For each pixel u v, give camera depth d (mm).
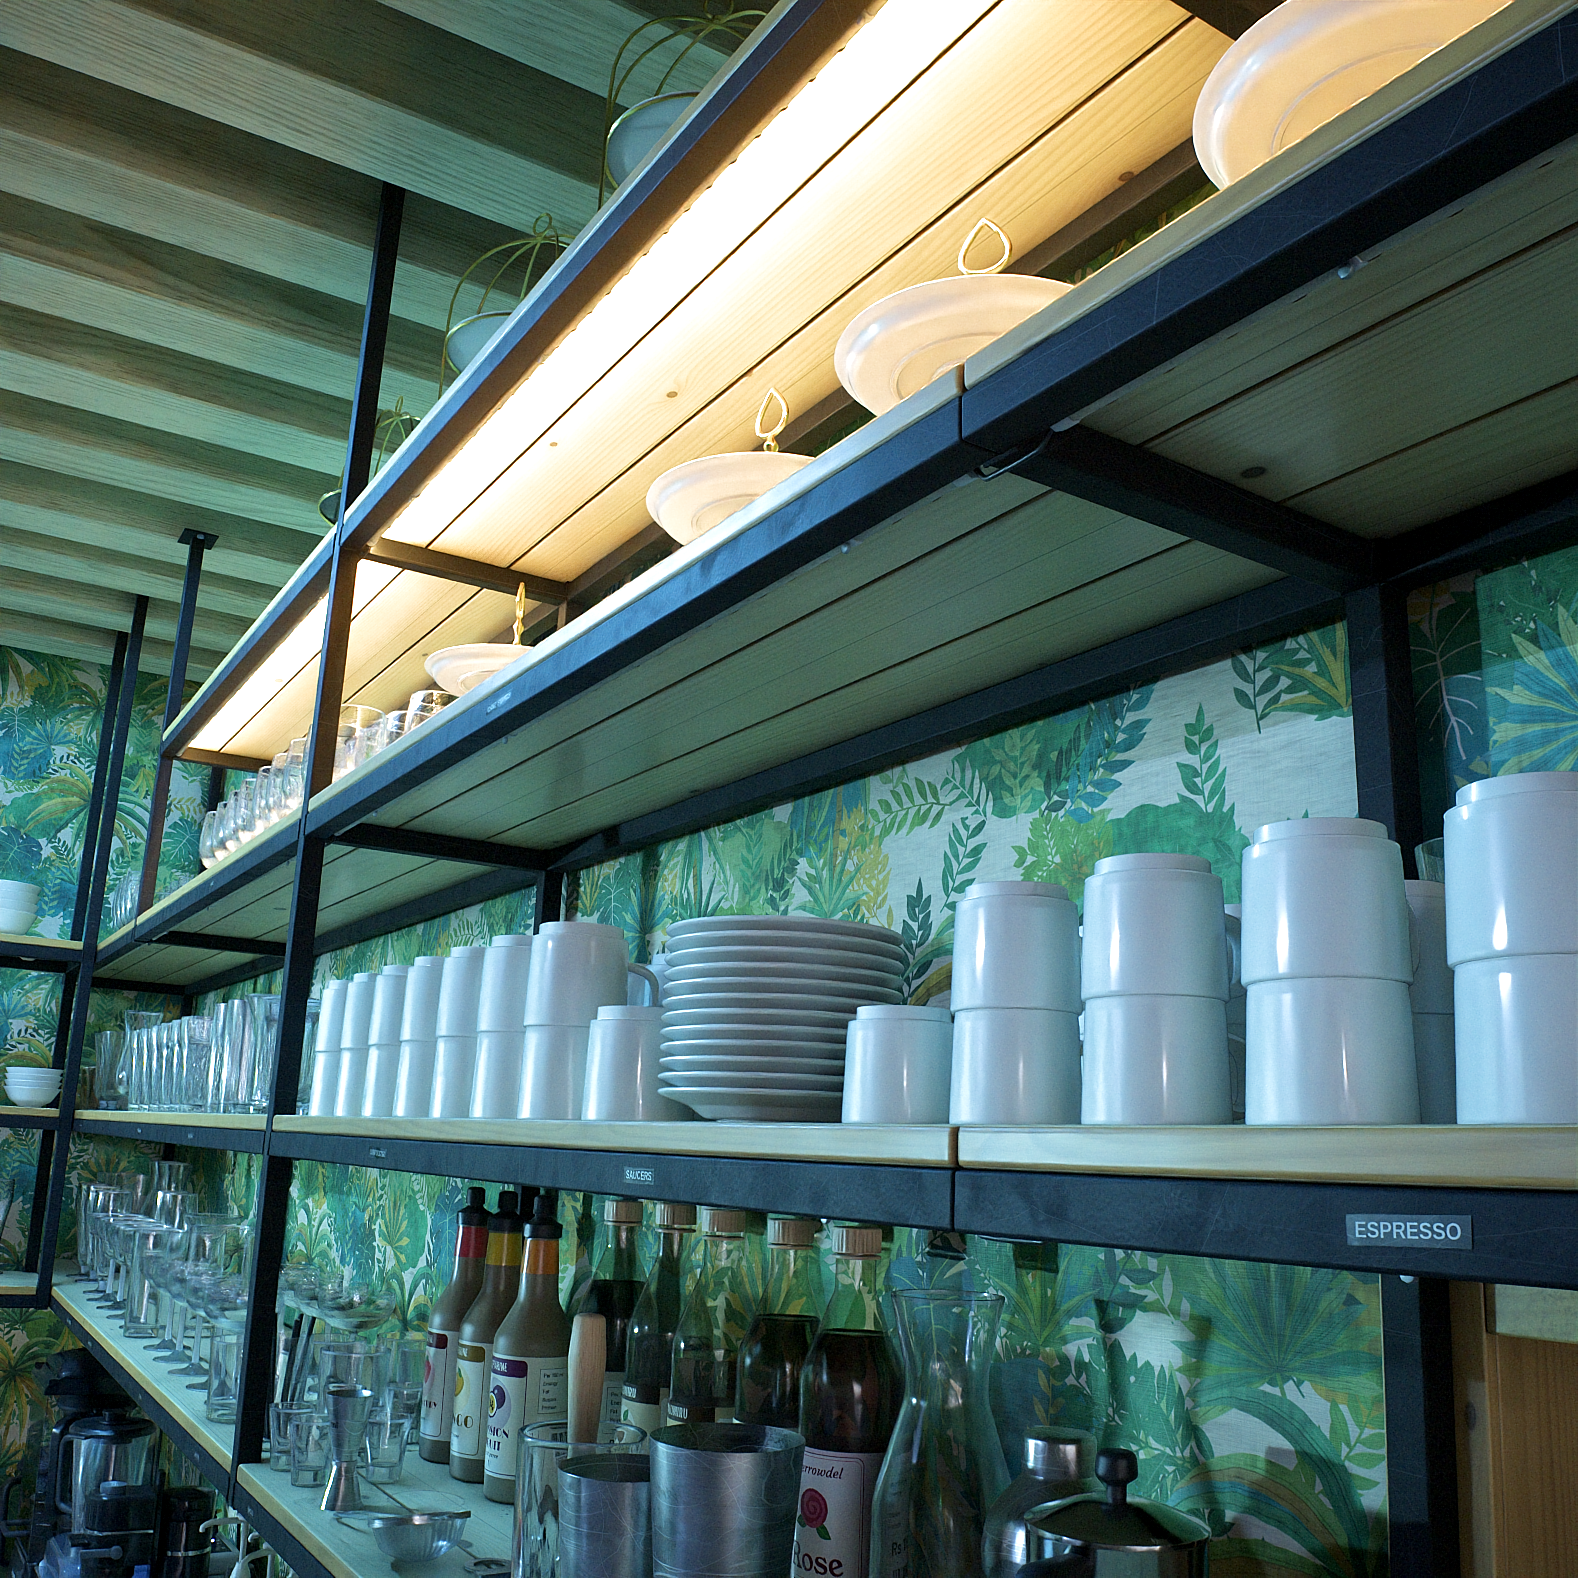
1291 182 519
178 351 2285
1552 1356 738
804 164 1049
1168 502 722
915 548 852
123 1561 2188
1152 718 995
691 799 1475
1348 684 861
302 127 1643
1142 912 555
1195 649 926
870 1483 955
